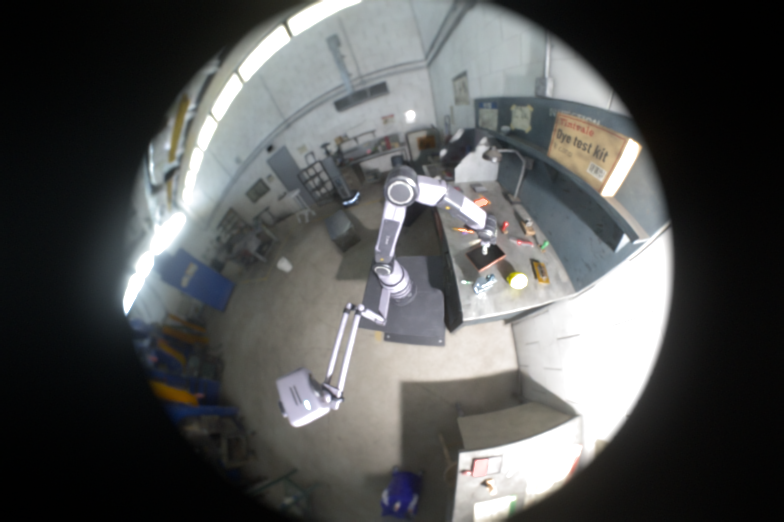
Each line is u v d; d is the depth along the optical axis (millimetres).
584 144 138
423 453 629
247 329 1957
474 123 1006
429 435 738
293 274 2402
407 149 2908
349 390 1132
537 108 288
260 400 1081
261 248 3372
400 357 1247
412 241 2038
